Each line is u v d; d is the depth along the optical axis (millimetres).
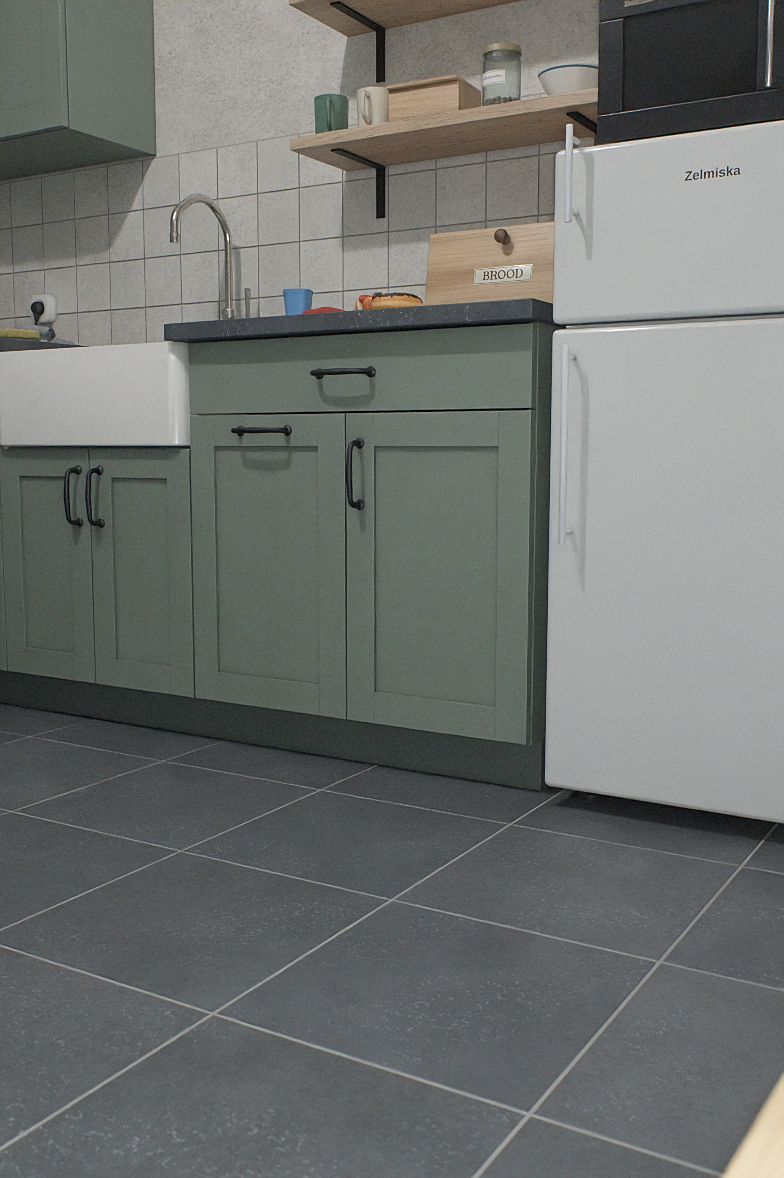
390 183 2828
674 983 1423
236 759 2447
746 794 1926
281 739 2535
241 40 3017
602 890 1723
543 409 2124
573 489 2026
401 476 2243
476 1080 1203
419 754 2357
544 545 2167
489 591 2171
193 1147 1087
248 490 2436
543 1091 1183
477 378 2129
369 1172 1050
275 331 2303
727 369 1870
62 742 2589
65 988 1407
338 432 2297
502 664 2164
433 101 2493
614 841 1939
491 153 2684
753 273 1833
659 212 1899
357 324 2204
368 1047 1270
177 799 2167
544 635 2194
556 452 2035
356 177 2874
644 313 1930
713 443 1894
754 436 1859
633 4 1953
